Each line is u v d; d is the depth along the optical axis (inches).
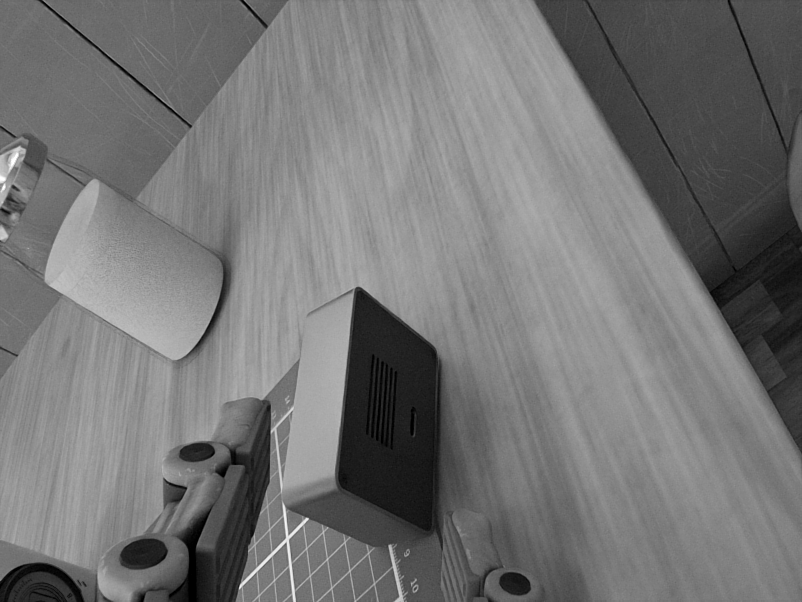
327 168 14.57
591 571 7.08
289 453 8.18
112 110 24.78
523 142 10.40
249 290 14.95
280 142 16.79
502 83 11.34
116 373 18.56
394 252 11.68
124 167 26.32
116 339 19.55
